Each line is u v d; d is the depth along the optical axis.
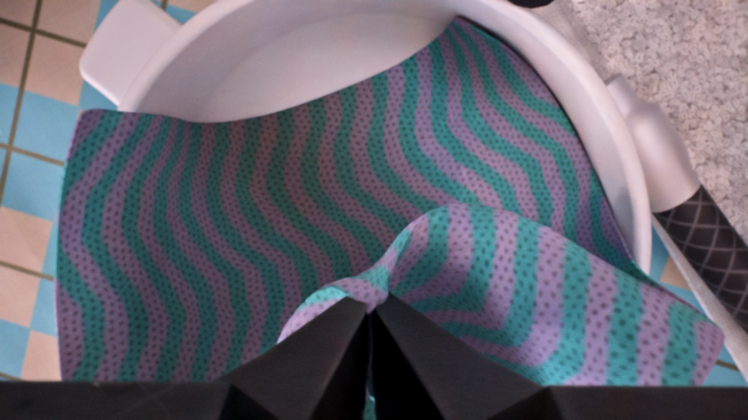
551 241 0.108
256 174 0.173
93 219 0.127
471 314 0.115
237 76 0.167
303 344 0.078
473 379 0.067
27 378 0.197
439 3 0.136
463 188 0.172
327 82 0.173
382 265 0.104
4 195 0.189
